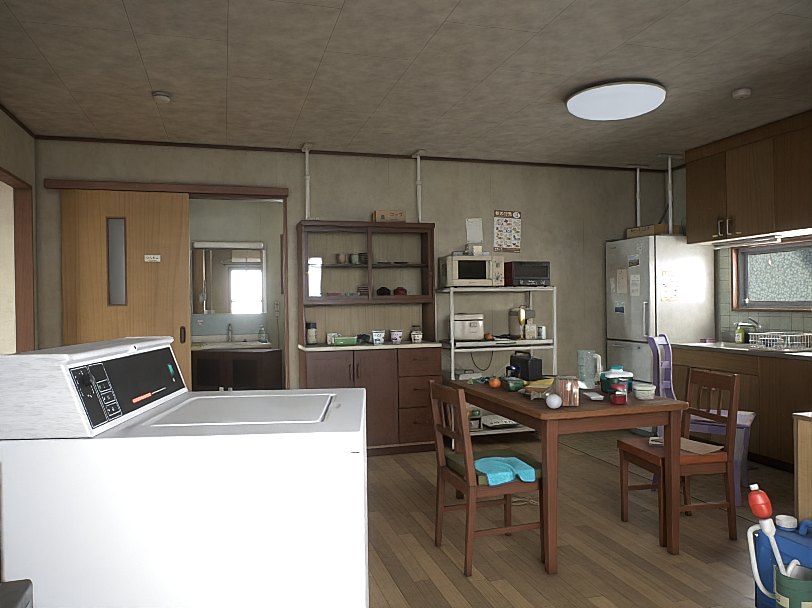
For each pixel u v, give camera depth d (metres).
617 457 4.609
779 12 2.676
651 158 5.446
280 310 6.721
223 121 4.168
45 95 3.597
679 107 3.999
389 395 4.726
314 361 4.563
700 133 4.637
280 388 5.642
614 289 5.612
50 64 3.138
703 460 2.949
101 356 1.371
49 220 4.463
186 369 4.688
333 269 5.039
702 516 3.333
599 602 2.403
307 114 4.042
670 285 5.208
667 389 4.041
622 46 3.021
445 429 2.865
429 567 2.745
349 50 3.026
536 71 3.338
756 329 4.843
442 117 4.151
